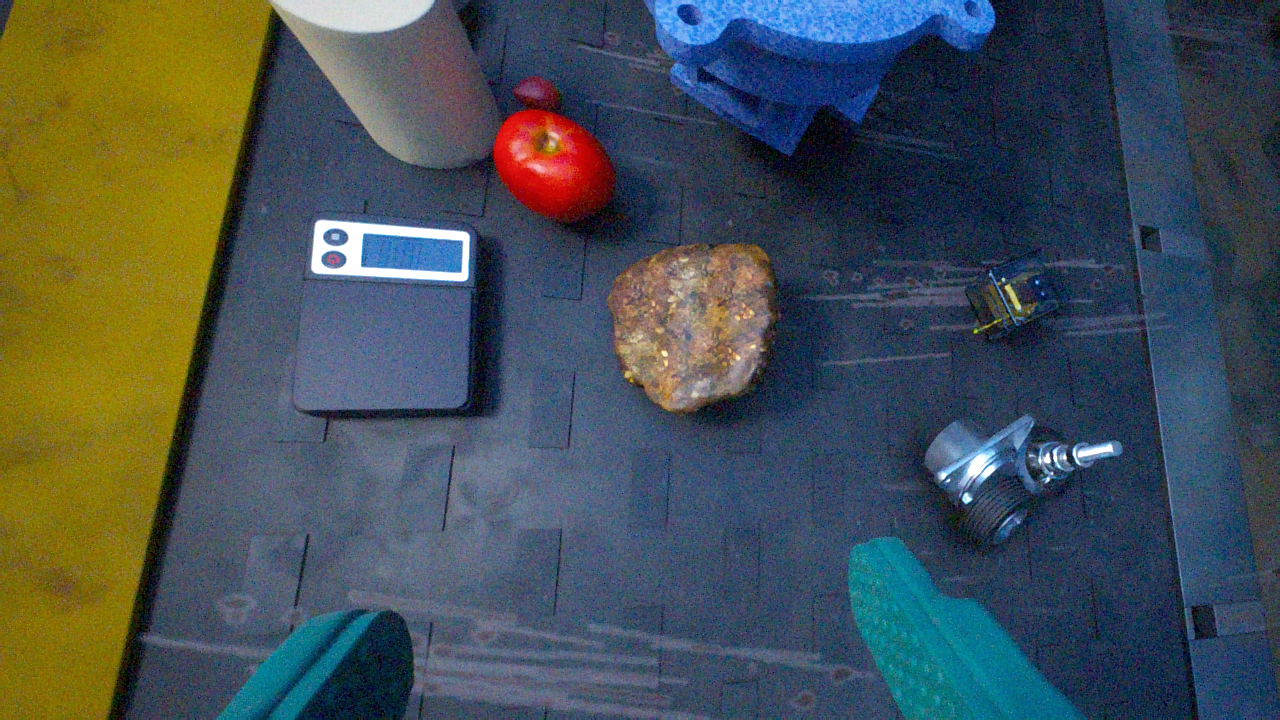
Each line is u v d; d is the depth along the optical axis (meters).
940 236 0.459
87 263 0.270
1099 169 0.542
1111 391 0.491
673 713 0.324
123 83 0.288
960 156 0.482
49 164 0.272
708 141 0.404
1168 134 0.590
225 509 0.274
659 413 0.354
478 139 0.333
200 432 0.277
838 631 0.365
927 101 0.483
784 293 0.401
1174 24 0.633
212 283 0.287
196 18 0.305
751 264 0.333
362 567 0.288
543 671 0.306
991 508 0.367
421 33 0.262
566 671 0.310
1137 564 0.463
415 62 0.270
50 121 0.275
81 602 0.247
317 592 0.280
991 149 0.498
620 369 0.332
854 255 0.427
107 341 0.267
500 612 0.305
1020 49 0.537
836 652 0.362
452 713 0.289
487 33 0.363
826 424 0.392
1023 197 0.500
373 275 0.301
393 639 0.085
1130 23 0.605
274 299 0.297
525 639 0.306
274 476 0.283
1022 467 0.418
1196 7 0.656
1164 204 0.565
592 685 0.313
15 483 0.247
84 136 0.279
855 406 0.402
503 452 0.320
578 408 0.338
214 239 0.288
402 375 0.295
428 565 0.298
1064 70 0.553
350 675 0.074
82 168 0.276
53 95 0.278
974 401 0.439
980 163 0.490
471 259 0.319
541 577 0.313
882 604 0.098
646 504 0.340
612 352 0.352
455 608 0.298
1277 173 0.646
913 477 0.407
